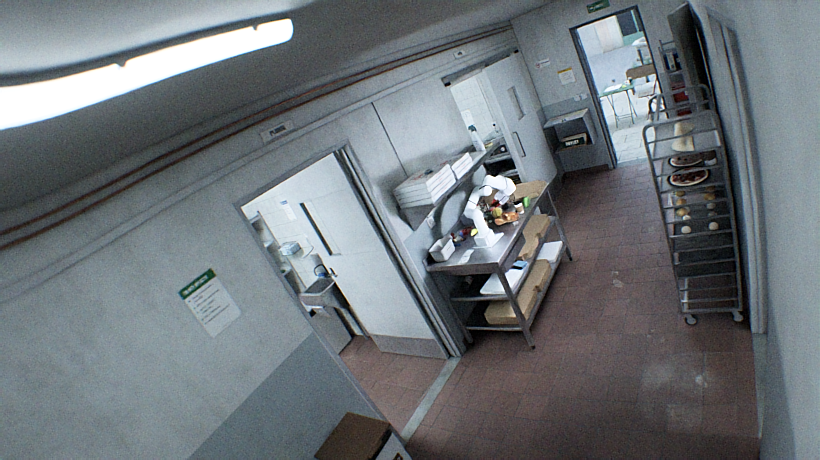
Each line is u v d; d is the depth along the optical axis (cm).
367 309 356.6
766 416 131.3
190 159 178.3
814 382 52.5
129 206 150.9
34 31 41.9
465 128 393.6
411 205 292.0
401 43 285.8
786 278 78.5
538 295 334.8
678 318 270.4
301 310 220.0
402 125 317.0
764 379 193.6
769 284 113.4
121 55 60.7
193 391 160.8
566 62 522.7
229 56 105.8
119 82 61.2
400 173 307.3
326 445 206.2
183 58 72.1
